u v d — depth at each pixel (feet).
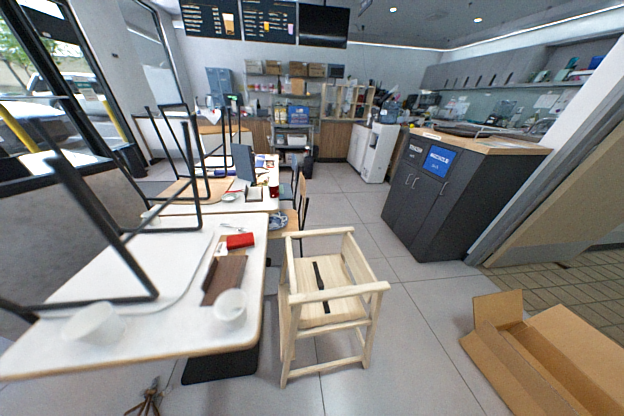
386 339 3.588
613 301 4.495
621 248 6.206
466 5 10.614
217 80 15.377
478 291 4.588
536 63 10.633
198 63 15.680
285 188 5.964
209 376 2.983
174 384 2.922
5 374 1.236
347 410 2.752
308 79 17.350
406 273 4.979
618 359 2.658
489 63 12.576
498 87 12.791
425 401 2.867
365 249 5.712
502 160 3.523
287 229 4.143
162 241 2.325
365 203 8.228
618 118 3.025
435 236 4.669
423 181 4.959
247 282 1.910
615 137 3.103
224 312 1.544
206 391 2.868
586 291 4.711
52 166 0.780
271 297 4.239
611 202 4.107
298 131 11.566
